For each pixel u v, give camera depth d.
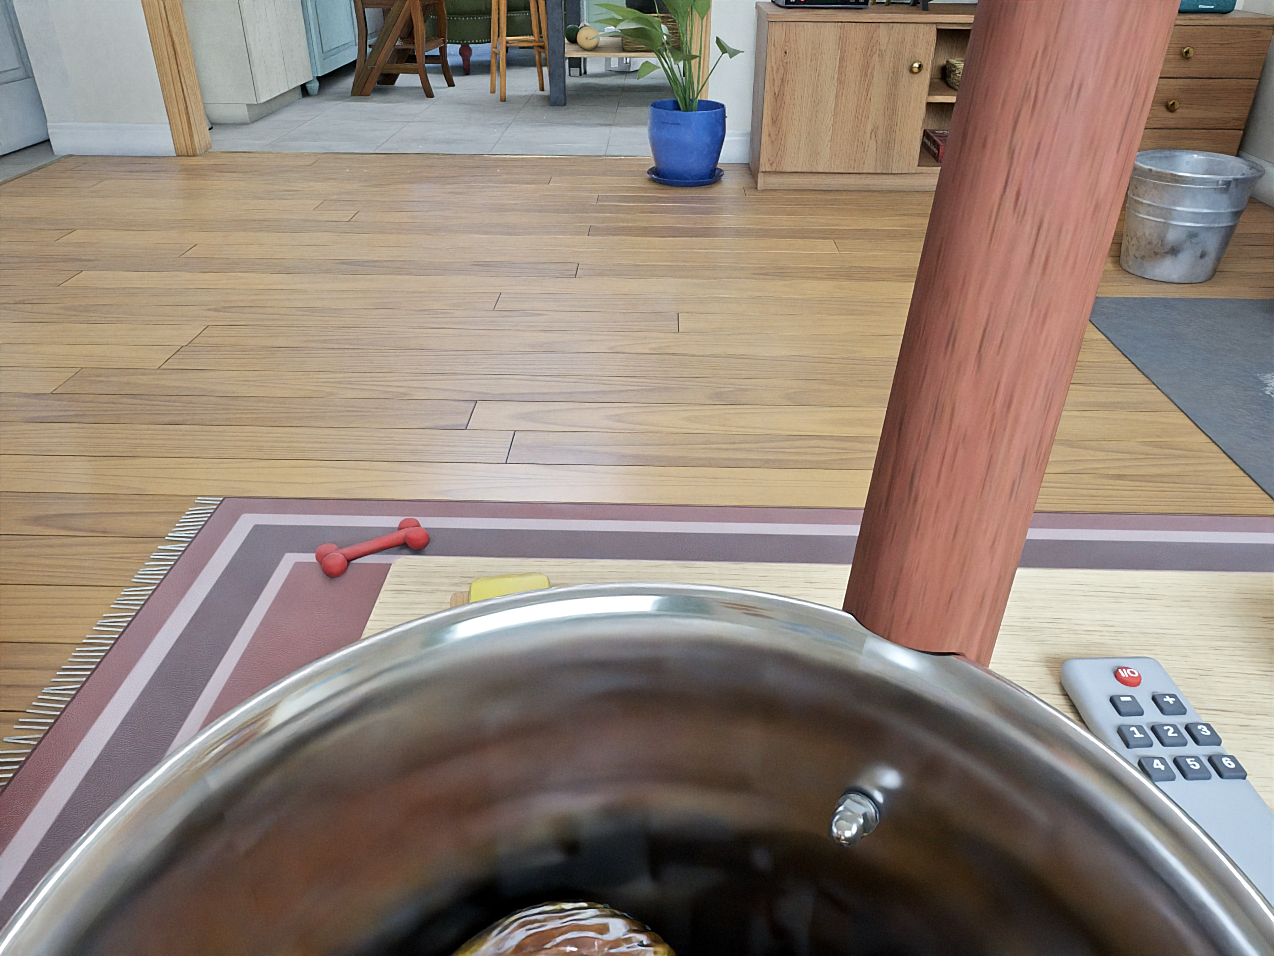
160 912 0.171
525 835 0.242
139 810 0.168
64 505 1.444
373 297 2.226
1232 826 0.389
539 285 2.304
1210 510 1.451
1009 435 0.186
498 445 1.614
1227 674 0.491
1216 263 2.337
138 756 1.010
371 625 0.521
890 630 0.204
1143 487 1.509
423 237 2.636
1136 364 1.909
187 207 2.887
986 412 0.185
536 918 0.232
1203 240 2.276
